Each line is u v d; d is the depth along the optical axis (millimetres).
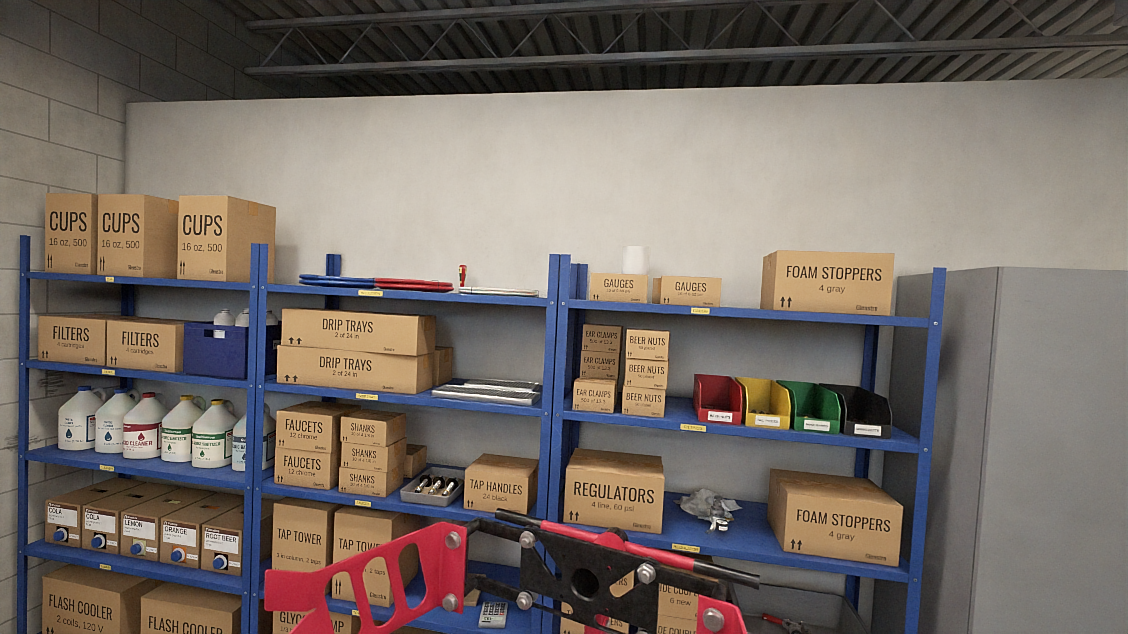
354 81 4232
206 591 2207
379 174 2368
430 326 1971
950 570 1529
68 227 2167
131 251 2107
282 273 2479
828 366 2027
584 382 1775
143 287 2635
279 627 2025
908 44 2611
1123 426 1336
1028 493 1382
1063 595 1373
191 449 2206
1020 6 2766
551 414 1759
